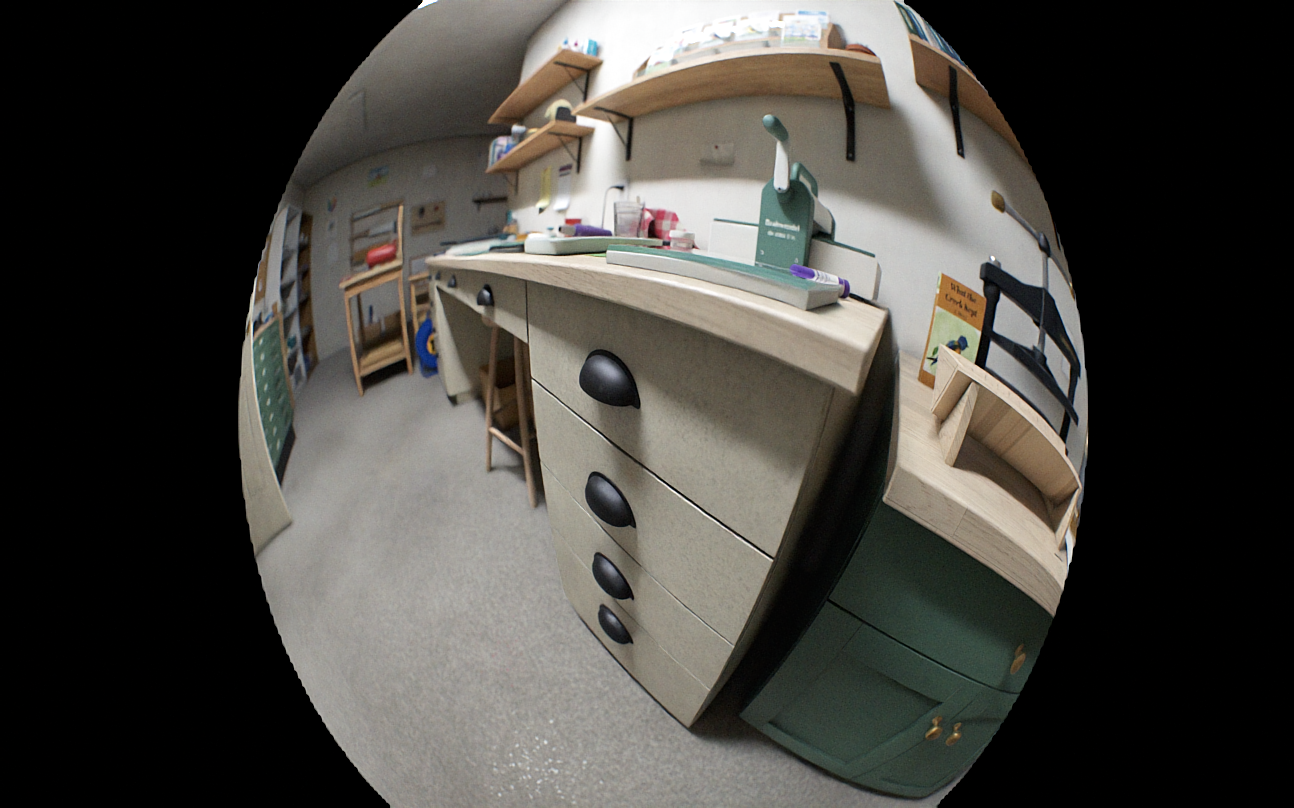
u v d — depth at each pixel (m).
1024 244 0.223
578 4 0.842
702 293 0.215
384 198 2.331
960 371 0.186
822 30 0.337
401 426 1.404
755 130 0.683
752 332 0.196
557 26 1.004
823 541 0.901
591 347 0.360
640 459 0.349
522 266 0.401
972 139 0.235
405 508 0.958
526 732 0.490
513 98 1.132
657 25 0.694
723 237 0.590
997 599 0.138
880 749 0.262
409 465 1.165
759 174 0.731
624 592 0.459
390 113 1.220
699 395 0.267
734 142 0.741
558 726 0.526
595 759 0.474
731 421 0.251
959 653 0.173
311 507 0.706
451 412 1.593
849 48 0.304
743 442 0.248
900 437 0.244
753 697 0.482
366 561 0.690
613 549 0.461
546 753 0.459
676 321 0.239
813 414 0.200
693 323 0.227
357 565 0.656
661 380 0.294
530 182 1.568
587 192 1.239
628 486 0.381
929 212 0.441
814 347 0.169
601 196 1.186
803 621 0.447
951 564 0.191
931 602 0.210
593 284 0.296
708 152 0.809
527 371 1.278
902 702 0.243
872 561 0.262
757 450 0.241
